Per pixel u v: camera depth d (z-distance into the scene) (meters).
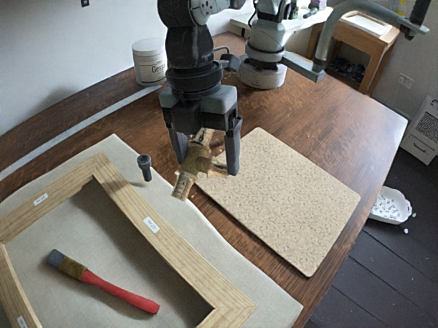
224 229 0.413
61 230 0.376
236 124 0.270
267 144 0.548
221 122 0.254
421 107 1.726
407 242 1.338
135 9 0.664
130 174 0.471
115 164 0.484
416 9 0.337
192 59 0.220
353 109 0.678
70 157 0.487
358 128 0.621
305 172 0.503
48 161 0.474
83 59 0.631
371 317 1.045
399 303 1.083
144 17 0.704
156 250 0.364
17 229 0.352
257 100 0.661
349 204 0.457
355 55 2.070
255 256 0.385
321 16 1.165
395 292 1.128
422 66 1.681
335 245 0.402
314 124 0.614
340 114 0.654
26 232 0.364
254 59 0.674
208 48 0.235
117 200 0.410
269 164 0.511
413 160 1.839
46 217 0.390
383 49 1.285
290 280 0.360
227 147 0.281
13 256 0.330
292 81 0.745
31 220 0.371
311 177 0.495
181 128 0.255
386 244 1.330
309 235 0.410
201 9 0.198
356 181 0.501
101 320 0.295
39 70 0.544
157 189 0.454
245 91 0.685
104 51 0.669
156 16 0.734
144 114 0.592
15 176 0.439
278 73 0.676
